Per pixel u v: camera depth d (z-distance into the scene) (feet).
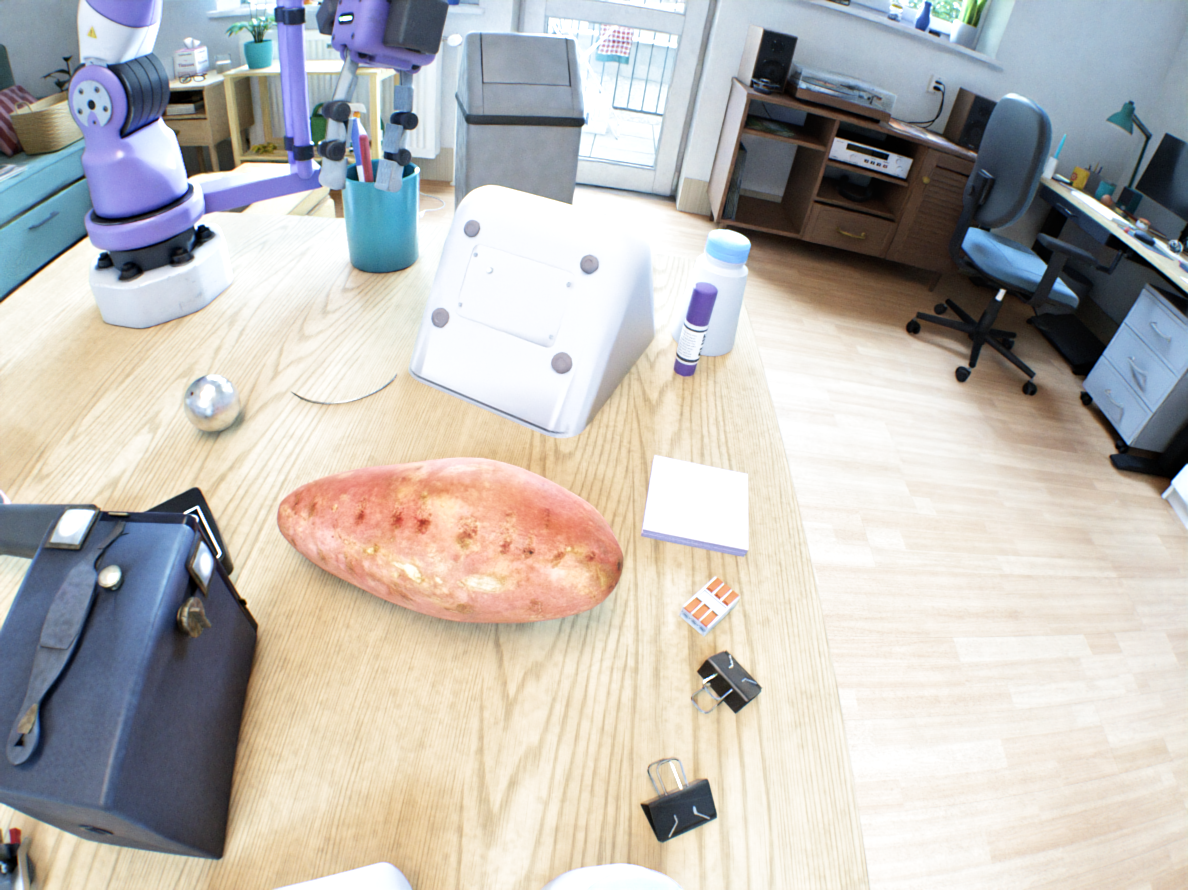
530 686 0.960
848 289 8.142
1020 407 6.601
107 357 1.379
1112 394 6.405
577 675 0.989
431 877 0.700
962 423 6.086
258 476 1.186
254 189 1.708
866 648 3.821
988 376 7.024
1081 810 2.932
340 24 0.988
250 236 1.994
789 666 1.056
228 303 1.649
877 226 7.855
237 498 1.132
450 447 1.348
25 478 1.028
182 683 0.631
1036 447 6.008
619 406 1.549
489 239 1.397
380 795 0.776
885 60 7.467
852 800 0.866
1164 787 3.018
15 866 0.488
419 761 0.829
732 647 1.073
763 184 8.995
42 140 5.210
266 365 1.460
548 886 0.671
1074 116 7.579
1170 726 3.417
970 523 4.907
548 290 1.375
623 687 0.985
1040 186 8.509
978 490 5.270
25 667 0.489
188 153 8.381
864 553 4.478
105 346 1.412
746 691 0.968
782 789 0.875
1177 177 6.226
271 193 1.758
